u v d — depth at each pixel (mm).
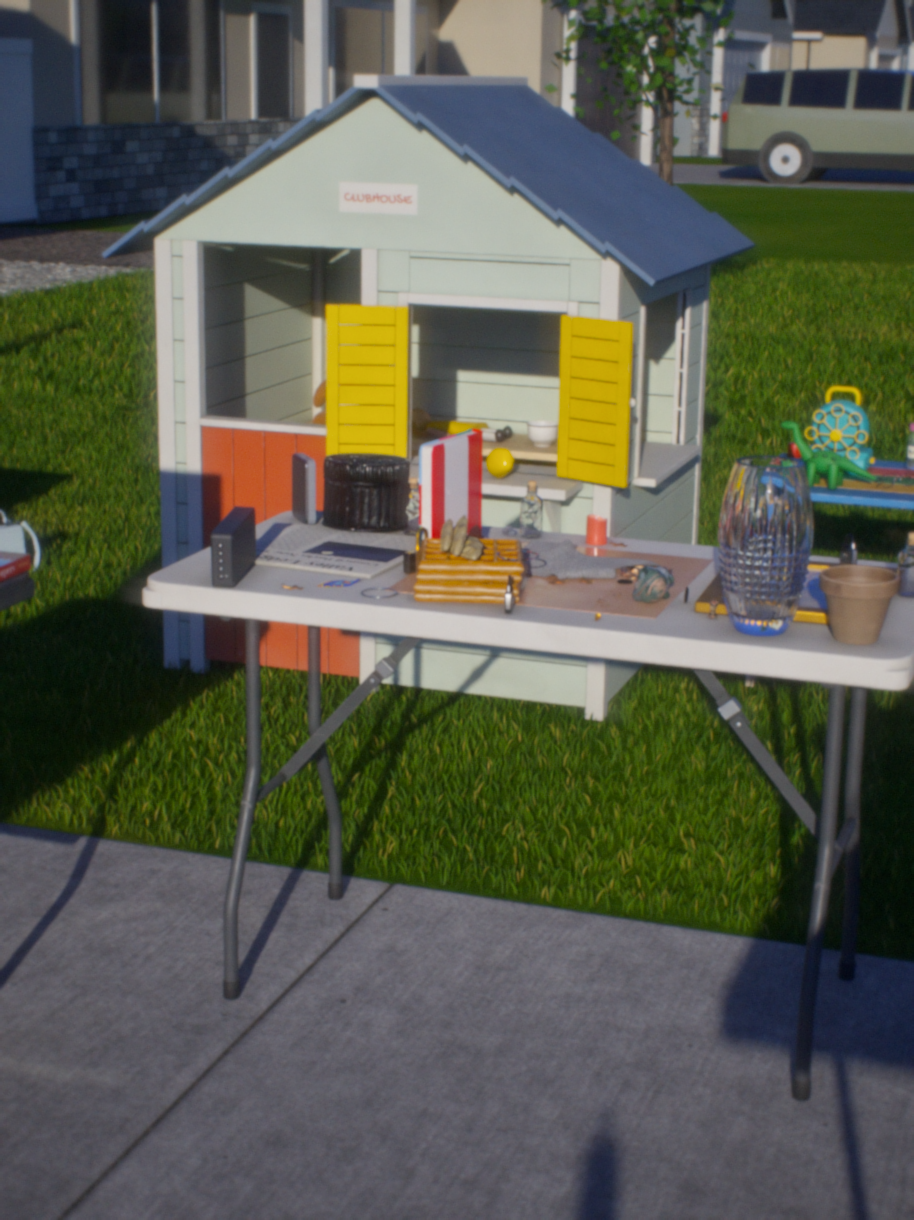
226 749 4664
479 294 4795
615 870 3949
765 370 10856
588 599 3150
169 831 4153
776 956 3641
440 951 3637
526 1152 2965
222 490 5140
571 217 4602
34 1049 3250
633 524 5063
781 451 8414
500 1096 3125
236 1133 3004
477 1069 3209
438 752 4696
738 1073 3211
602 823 4200
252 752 3418
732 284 15105
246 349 5568
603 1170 2920
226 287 5410
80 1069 3187
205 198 4950
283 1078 3170
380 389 4882
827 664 2880
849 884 3488
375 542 3480
